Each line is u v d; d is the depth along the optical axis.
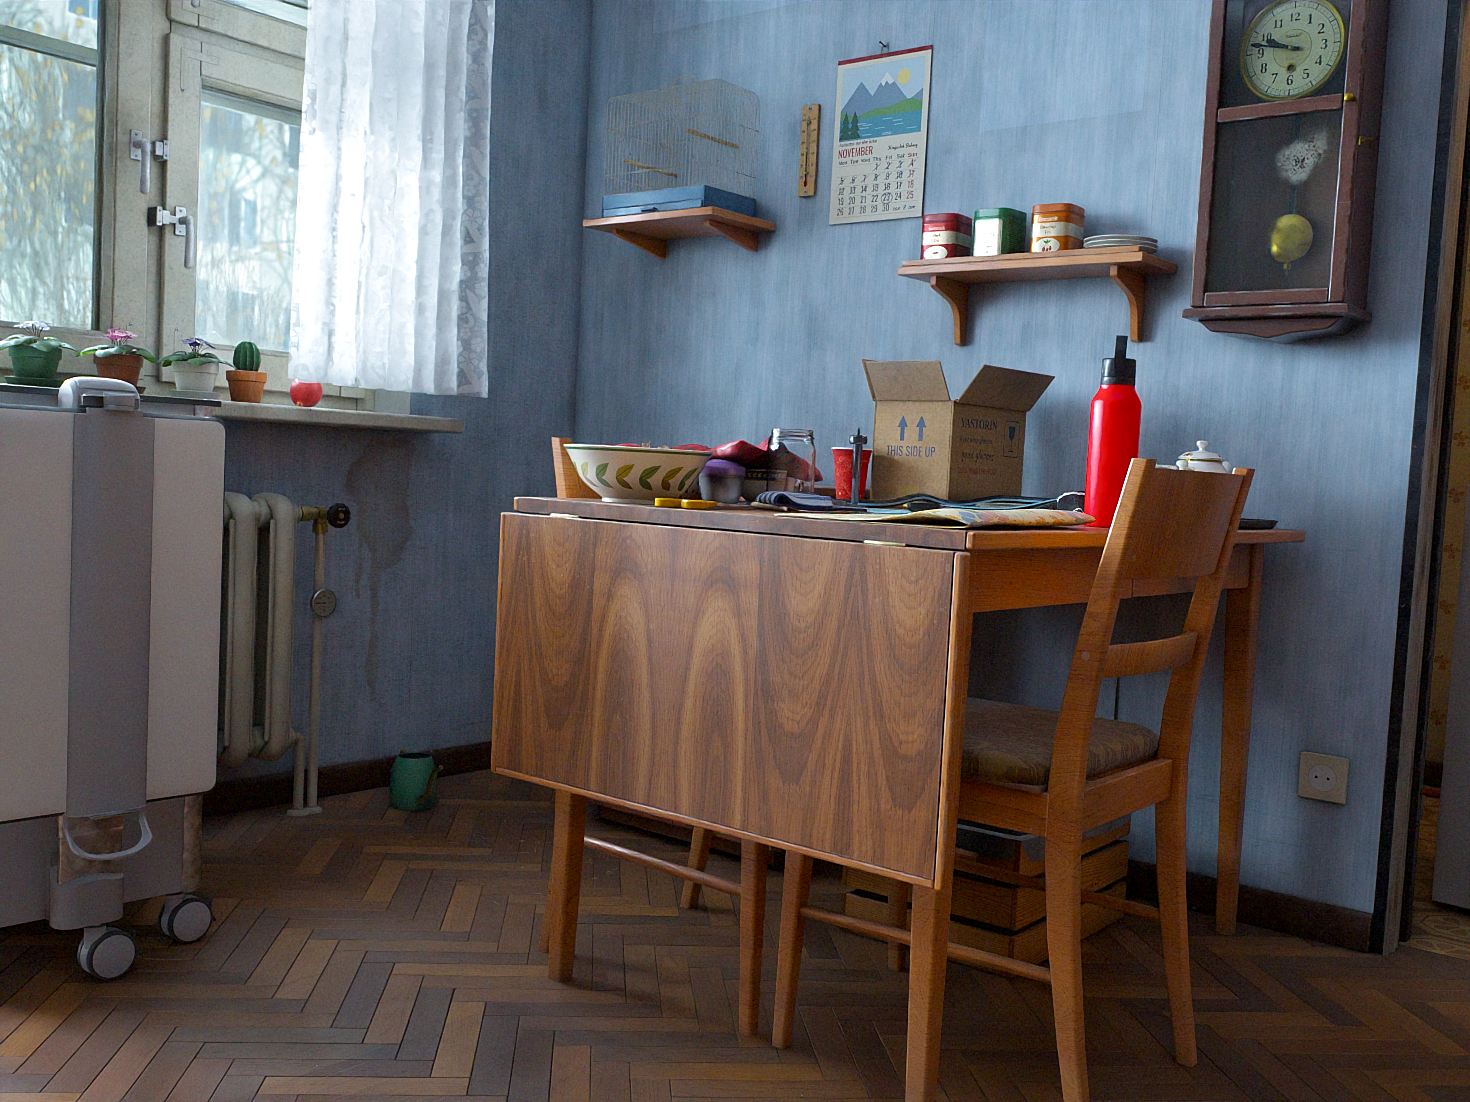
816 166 3.269
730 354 3.450
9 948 2.205
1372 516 2.510
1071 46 2.862
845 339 3.231
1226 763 2.566
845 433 3.236
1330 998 2.282
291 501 3.030
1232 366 2.665
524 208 3.605
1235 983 2.328
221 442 2.129
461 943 2.332
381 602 3.360
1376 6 2.415
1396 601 2.487
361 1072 1.829
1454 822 2.789
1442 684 4.027
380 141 3.017
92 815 2.009
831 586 1.730
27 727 1.948
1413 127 2.455
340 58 2.868
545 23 3.609
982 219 2.860
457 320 3.217
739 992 2.020
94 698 1.999
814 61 3.273
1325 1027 2.154
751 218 3.280
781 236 3.343
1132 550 1.689
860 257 3.200
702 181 3.498
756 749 1.810
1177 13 2.720
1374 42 2.422
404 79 3.069
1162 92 2.742
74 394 1.983
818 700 1.746
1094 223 2.837
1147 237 2.660
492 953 2.292
